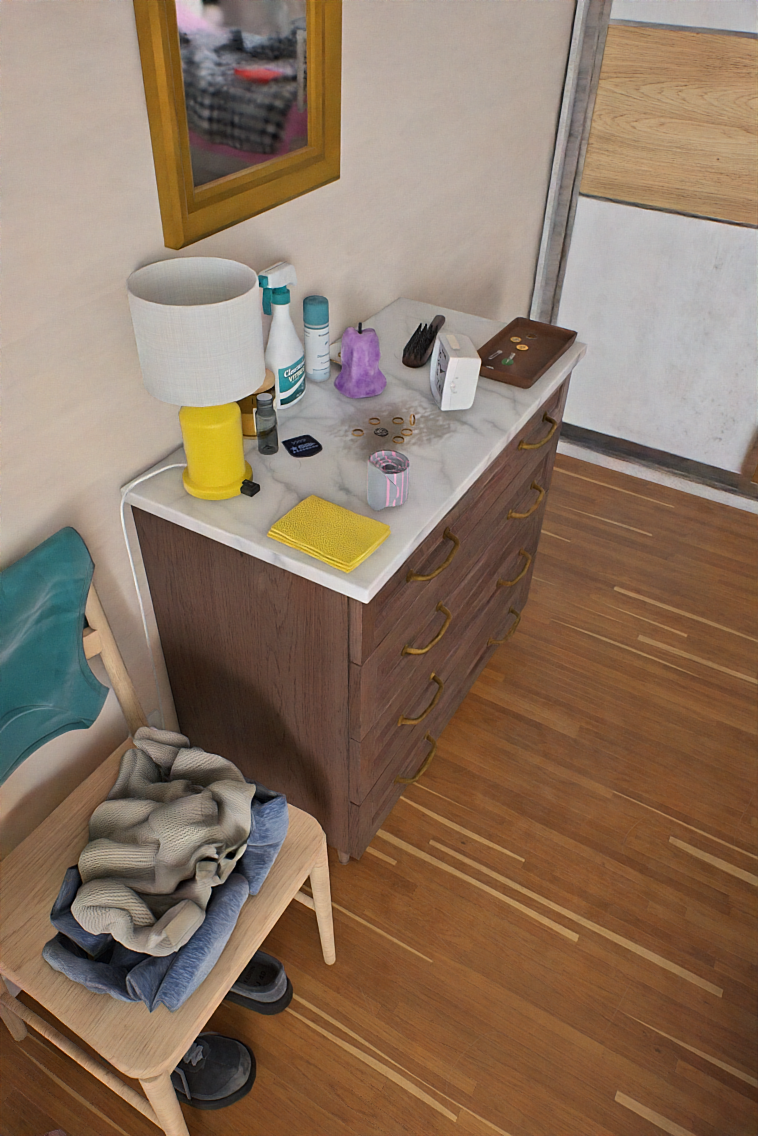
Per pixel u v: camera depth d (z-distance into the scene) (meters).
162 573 1.357
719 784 1.875
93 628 1.213
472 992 1.511
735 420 2.597
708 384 2.576
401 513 1.224
